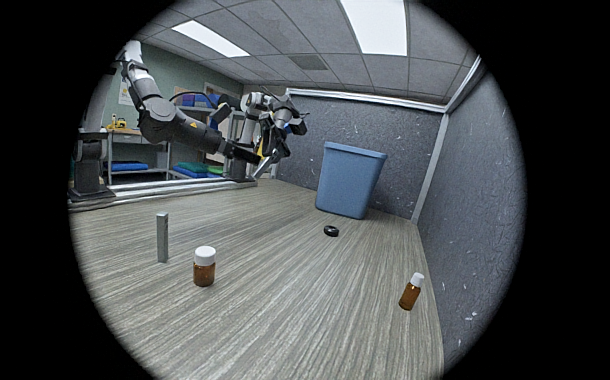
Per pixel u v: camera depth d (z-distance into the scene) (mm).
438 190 747
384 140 1078
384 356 263
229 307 302
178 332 238
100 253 329
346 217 884
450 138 769
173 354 207
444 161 779
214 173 2042
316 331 291
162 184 718
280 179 1422
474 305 247
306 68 3339
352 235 695
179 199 686
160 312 259
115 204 524
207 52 3273
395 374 234
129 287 282
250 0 1690
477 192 373
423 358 262
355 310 349
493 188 305
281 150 577
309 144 1285
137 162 3292
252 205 785
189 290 314
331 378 222
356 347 273
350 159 813
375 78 3102
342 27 1928
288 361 236
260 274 397
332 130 1204
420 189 1027
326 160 842
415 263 575
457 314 287
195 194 771
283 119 579
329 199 873
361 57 2502
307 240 587
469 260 320
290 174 1379
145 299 271
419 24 1518
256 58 3262
